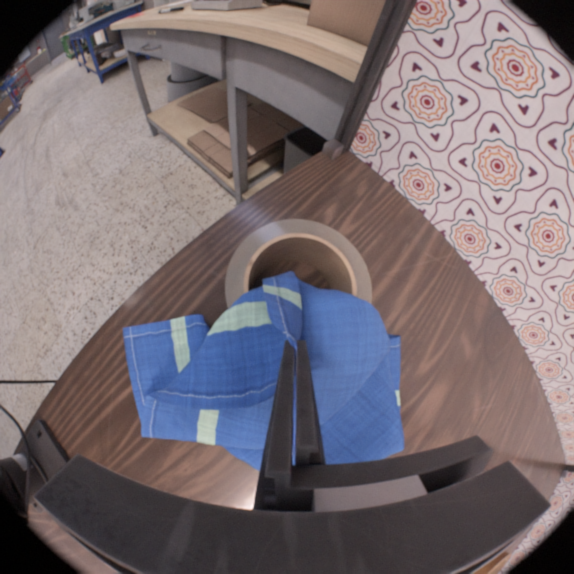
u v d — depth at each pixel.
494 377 0.218
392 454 0.179
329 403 0.149
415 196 0.258
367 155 0.266
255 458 0.154
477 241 0.225
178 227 1.001
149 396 0.155
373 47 0.133
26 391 0.606
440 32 0.088
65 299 0.809
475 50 0.081
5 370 0.584
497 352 0.229
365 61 0.151
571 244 0.116
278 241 0.174
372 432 0.167
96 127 1.145
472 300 0.243
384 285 0.228
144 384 0.168
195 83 1.128
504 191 0.159
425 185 0.235
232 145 0.646
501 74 0.081
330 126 0.357
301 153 0.690
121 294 0.873
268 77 0.345
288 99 0.365
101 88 1.334
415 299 0.229
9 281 0.734
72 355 0.747
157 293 0.194
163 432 0.150
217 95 1.057
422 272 0.241
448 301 0.236
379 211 0.255
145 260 0.934
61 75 1.549
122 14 0.744
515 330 0.241
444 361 0.214
